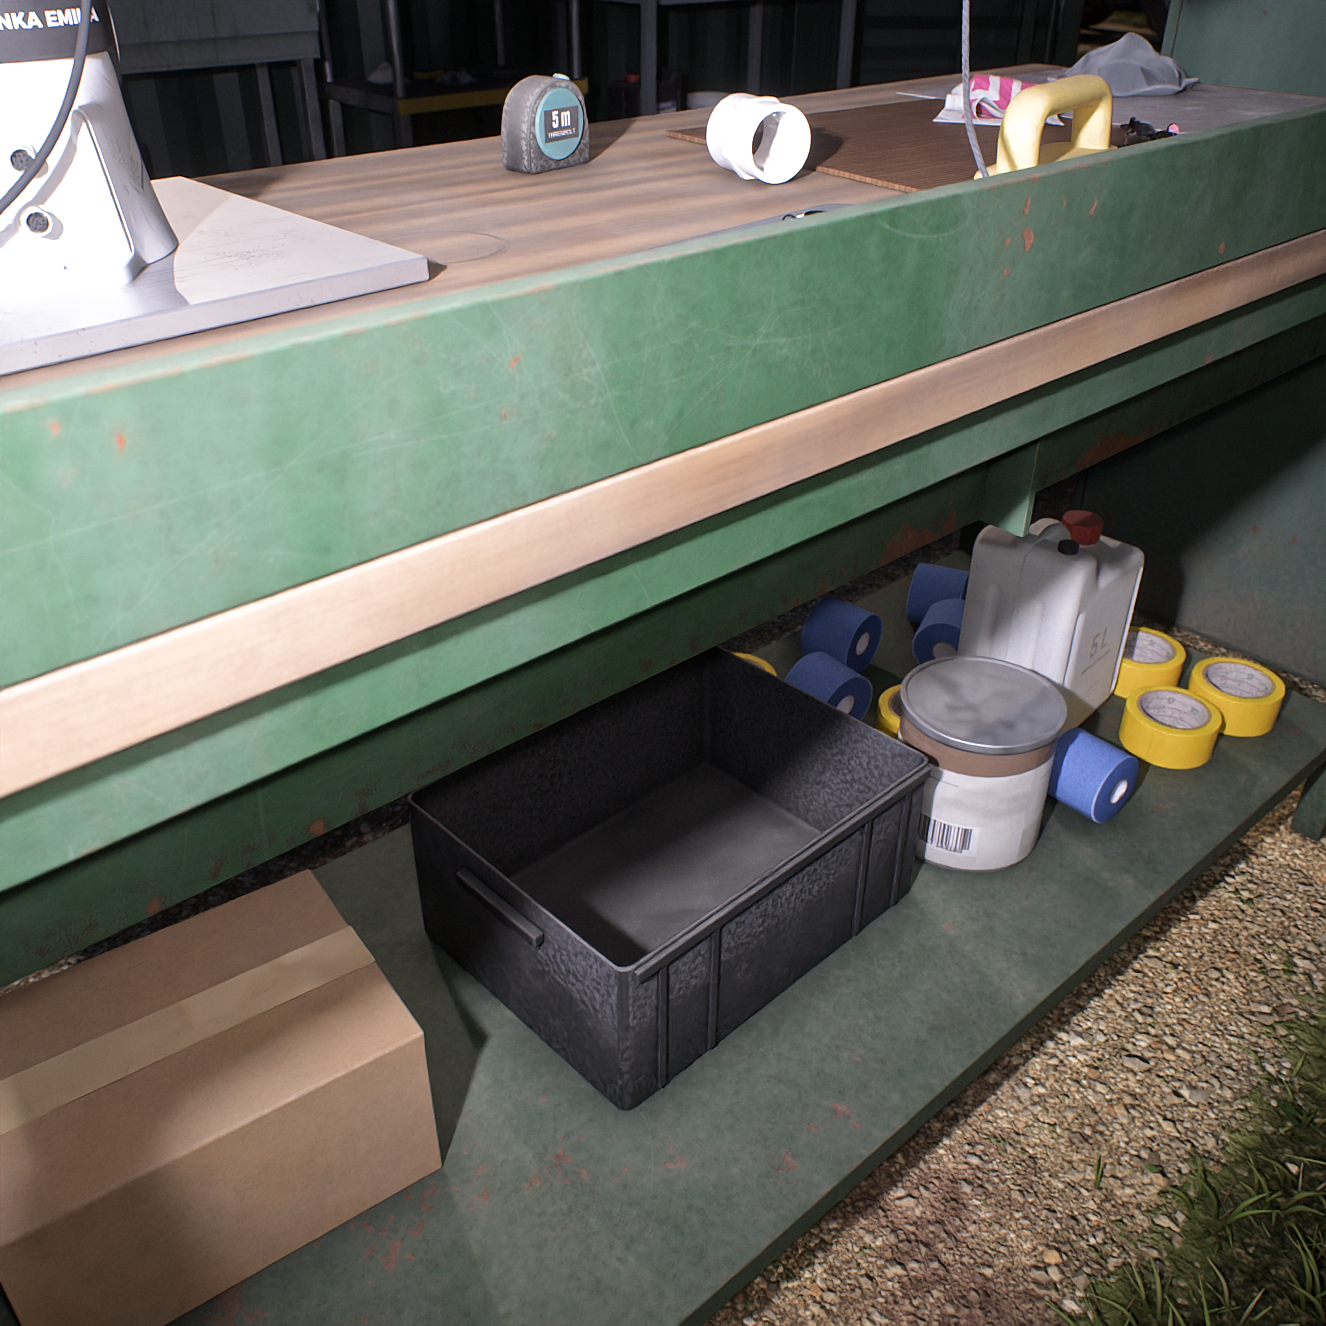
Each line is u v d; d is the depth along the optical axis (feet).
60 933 1.638
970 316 1.965
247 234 2.453
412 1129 3.110
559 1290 2.971
